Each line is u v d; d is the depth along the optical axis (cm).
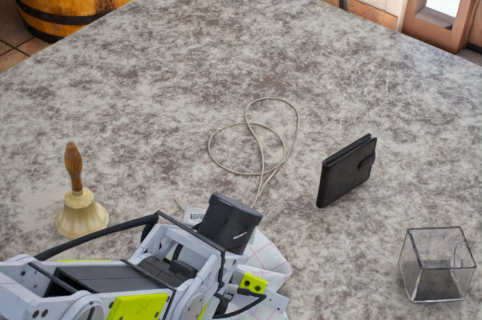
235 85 145.0
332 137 134.8
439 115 140.6
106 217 117.5
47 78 144.3
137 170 126.6
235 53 152.8
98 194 122.2
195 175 126.3
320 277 111.4
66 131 133.3
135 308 64.3
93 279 64.0
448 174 128.8
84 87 142.7
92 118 136.1
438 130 137.3
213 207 80.4
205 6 165.5
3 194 121.4
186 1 166.8
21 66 146.8
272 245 108.6
